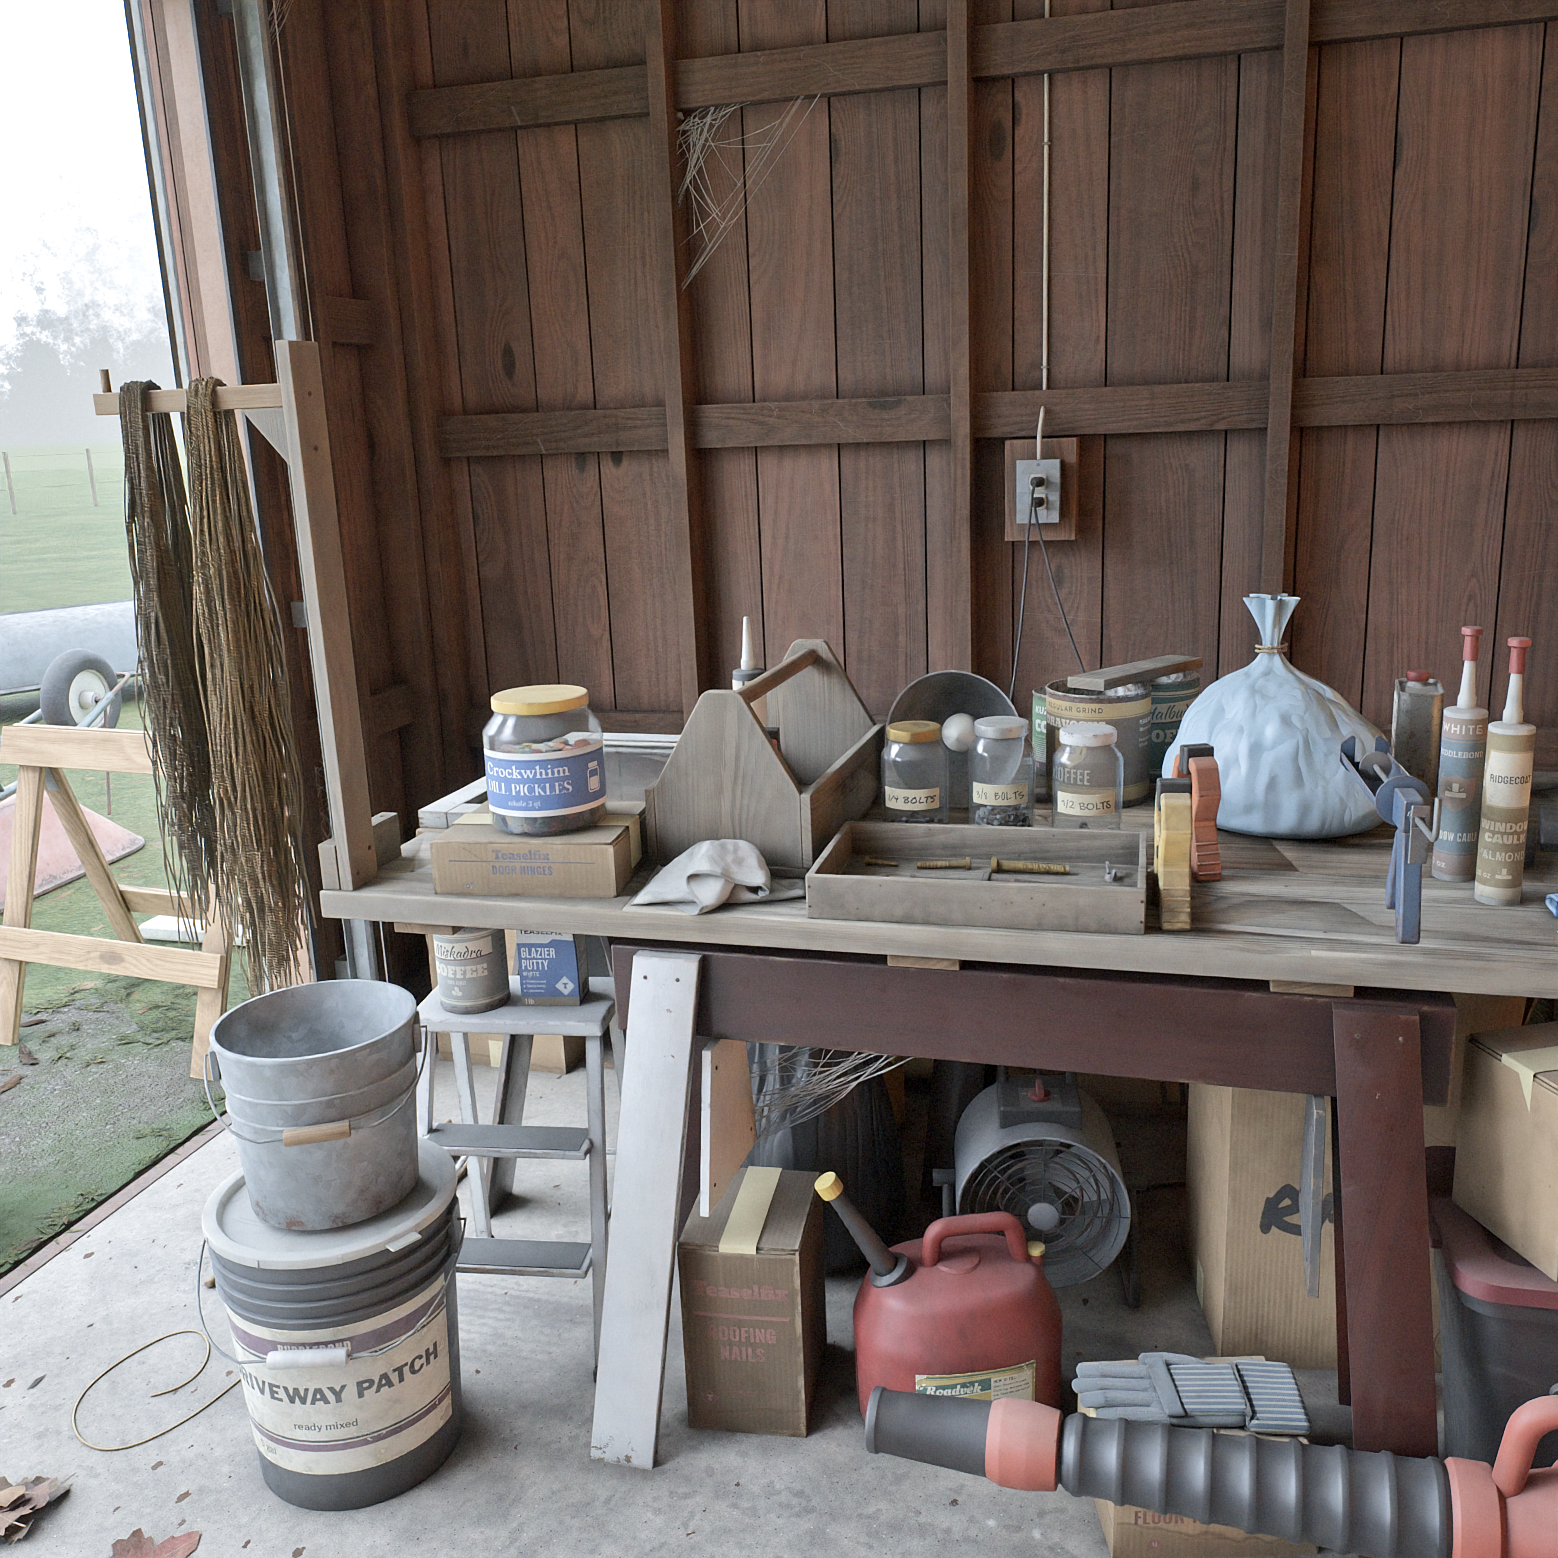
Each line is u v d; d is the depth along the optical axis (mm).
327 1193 1721
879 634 3114
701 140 2960
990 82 2781
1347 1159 1565
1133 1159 2544
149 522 1843
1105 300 2820
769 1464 1839
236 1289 1726
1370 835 1968
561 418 3145
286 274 2618
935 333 2925
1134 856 1848
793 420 3004
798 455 3066
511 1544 1725
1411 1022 1538
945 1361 1795
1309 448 2784
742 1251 1830
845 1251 2203
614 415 3110
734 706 1853
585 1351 2079
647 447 3107
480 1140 2025
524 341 3174
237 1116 1721
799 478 3077
